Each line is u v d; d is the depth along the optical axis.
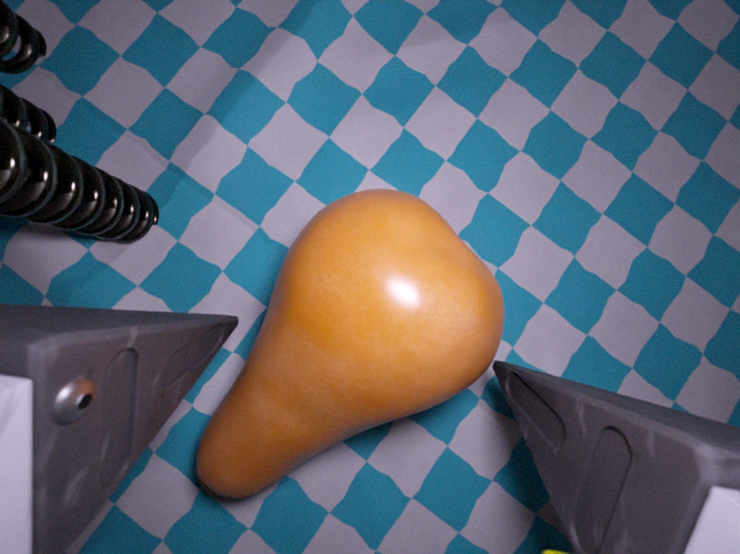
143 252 0.126
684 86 0.144
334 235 0.069
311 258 0.070
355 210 0.072
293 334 0.072
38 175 0.080
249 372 0.086
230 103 0.127
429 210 0.077
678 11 0.147
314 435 0.082
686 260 0.138
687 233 0.139
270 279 0.125
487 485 0.126
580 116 0.140
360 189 0.133
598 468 0.054
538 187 0.137
